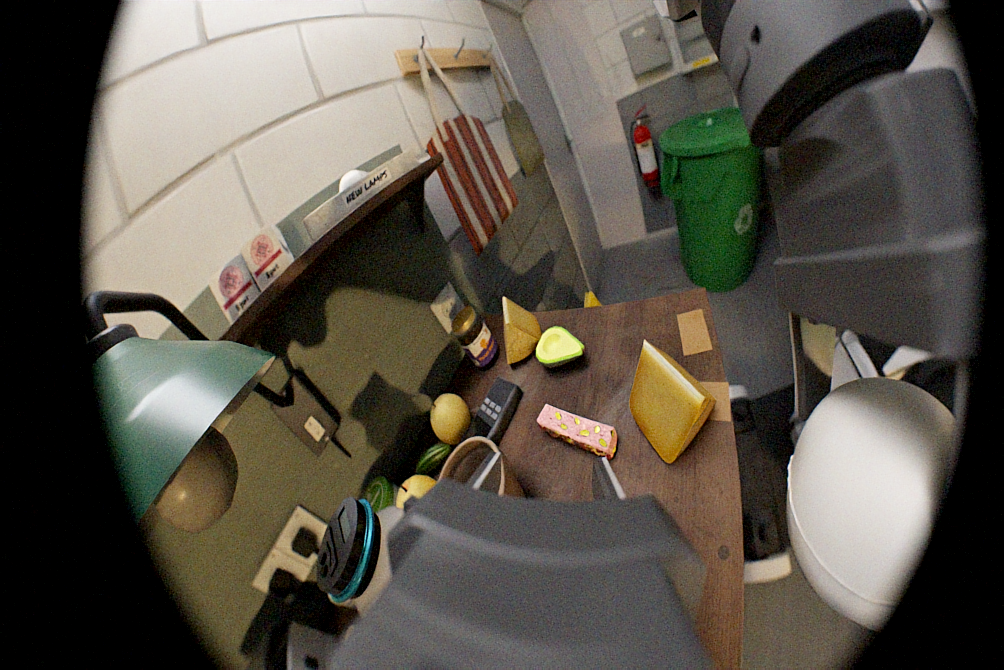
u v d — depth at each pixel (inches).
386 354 14.45
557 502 2.21
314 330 9.79
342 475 8.64
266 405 5.70
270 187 8.08
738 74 2.25
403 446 13.51
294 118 9.57
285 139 9.00
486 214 25.56
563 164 62.77
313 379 8.99
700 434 6.64
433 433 14.80
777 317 26.98
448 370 19.41
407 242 17.99
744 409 18.03
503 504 2.14
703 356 9.05
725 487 4.50
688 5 3.29
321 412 8.36
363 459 10.39
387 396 13.63
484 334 17.70
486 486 3.27
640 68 47.00
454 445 13.14
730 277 37.91
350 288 12.79
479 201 24.89
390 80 18.02
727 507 3.97
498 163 29.27
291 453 6.19
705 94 43.50
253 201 6.95
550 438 10.85
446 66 24.70
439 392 17.96
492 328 22.69
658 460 7.05
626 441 8.59
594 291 69.35
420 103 21.52
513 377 16.03
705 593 2.44
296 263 6.65
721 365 8.01
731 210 31.77
